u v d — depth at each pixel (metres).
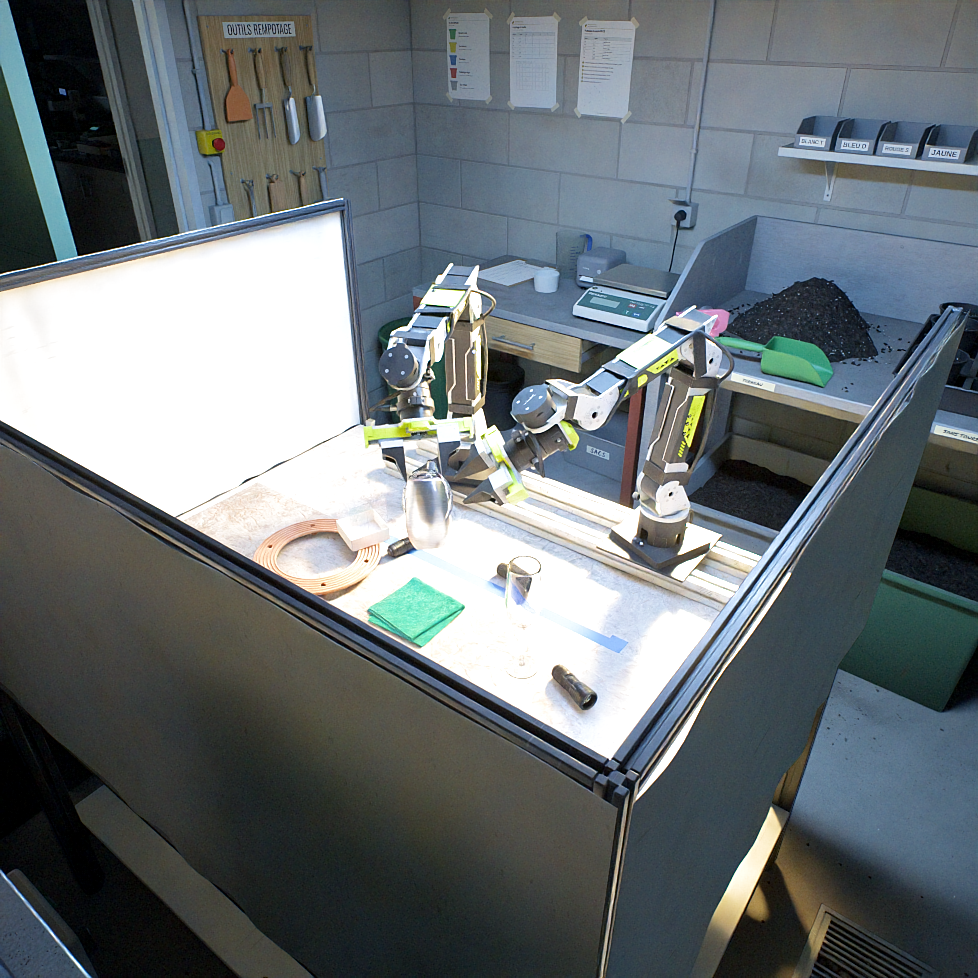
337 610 0.567
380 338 3.391
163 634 0.727
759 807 0.975
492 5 2.913
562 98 2.903
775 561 0.627
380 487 1.824
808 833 1.929
